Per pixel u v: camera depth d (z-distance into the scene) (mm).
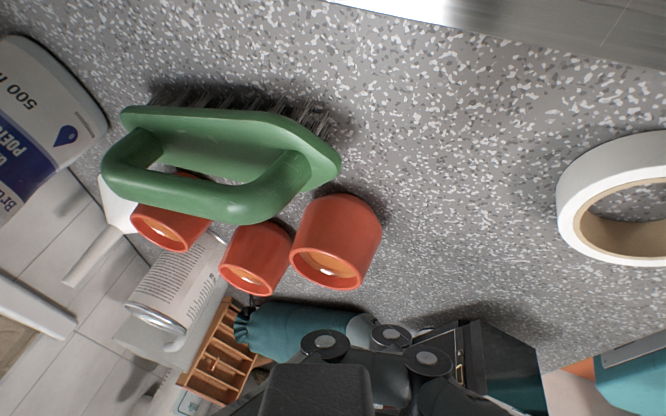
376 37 174
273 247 330
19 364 436
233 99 237
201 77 235
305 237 248
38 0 231
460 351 320
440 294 354
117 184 212
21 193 256
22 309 404
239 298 599
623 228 207
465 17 152
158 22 212
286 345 464
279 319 484
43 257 424
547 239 243
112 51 244
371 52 181
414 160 228
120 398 665
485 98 180
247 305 616
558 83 162
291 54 198
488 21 150
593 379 1260
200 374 568
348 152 243
